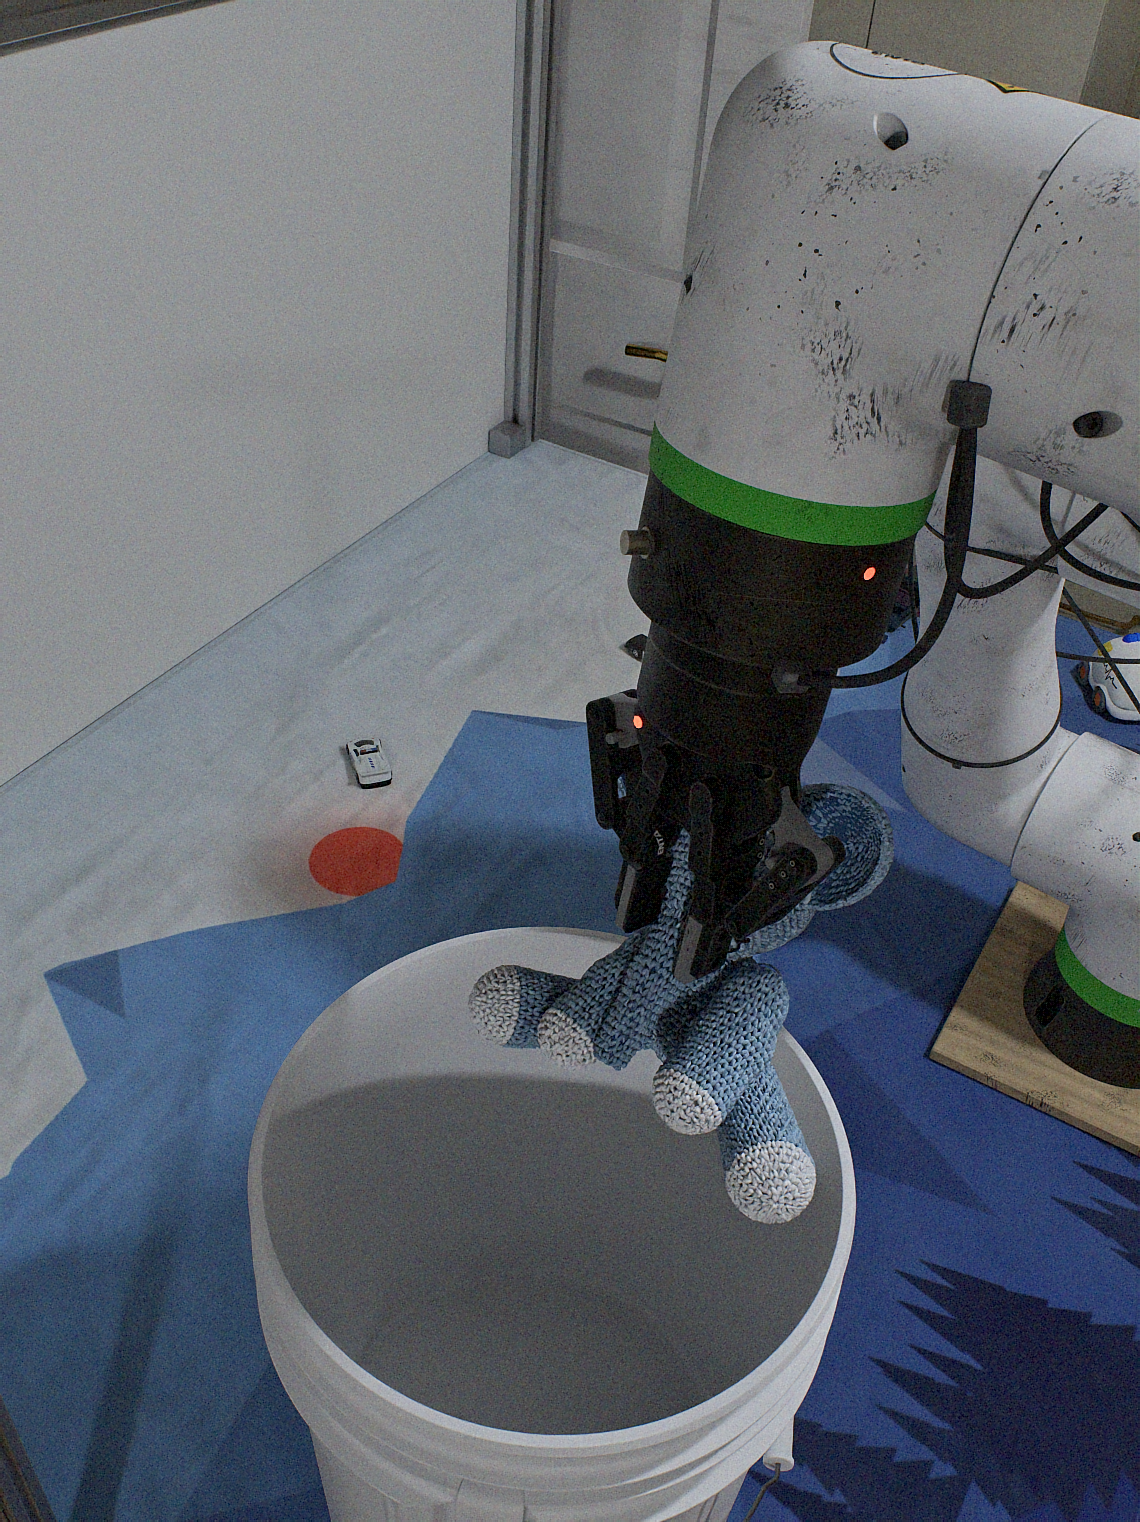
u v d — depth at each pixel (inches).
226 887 52.03
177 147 51.04
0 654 52.91
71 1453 36.21
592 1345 38.99
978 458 32.16
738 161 16.95
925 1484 36.82
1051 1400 38.74
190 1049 46.30
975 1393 38.79
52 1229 41.04
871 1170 44.17
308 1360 25.61
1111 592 31.93
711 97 72.75
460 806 56.17
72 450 52.20
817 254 16.42
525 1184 38.10
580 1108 36.00
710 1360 37.62
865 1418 38.09
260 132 54.38
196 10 49.40
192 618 61.99
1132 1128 45.26
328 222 59.86
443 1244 38.75
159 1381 37.79
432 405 72.31
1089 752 44.09
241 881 52.31
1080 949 45.50
